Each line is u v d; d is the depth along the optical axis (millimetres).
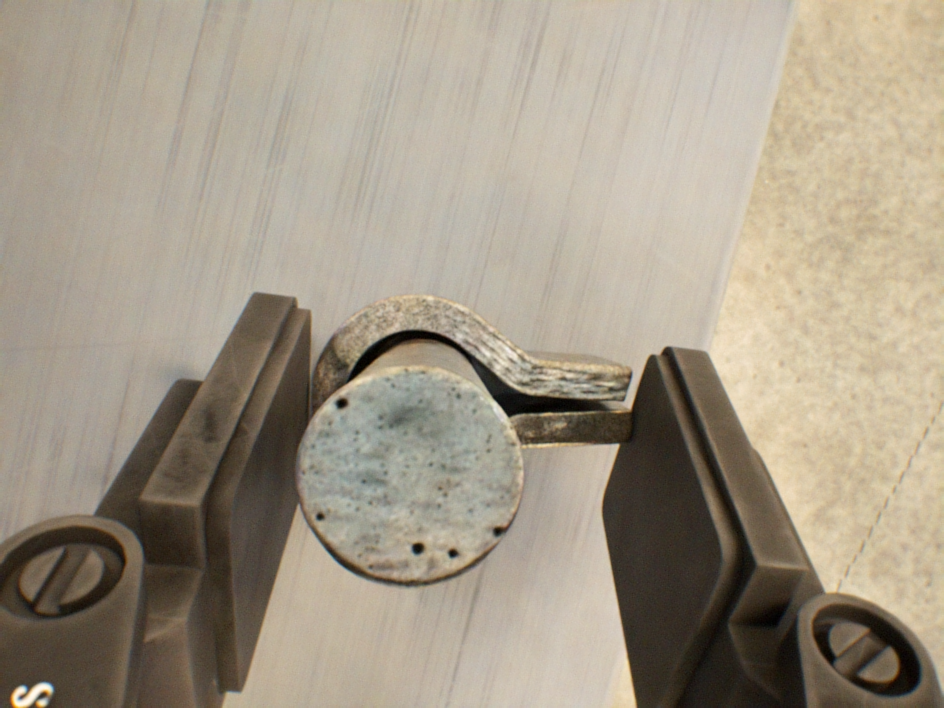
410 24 121
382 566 53
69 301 120
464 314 99
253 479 73
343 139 121
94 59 117
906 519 1090
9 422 120
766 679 65
